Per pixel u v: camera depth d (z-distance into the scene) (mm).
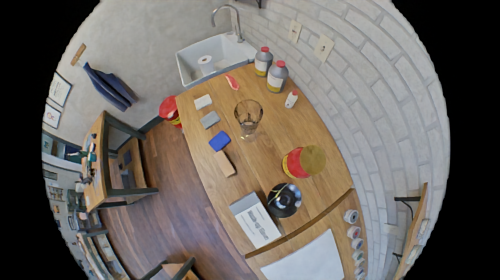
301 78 555
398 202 185
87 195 469
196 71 1097
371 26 88
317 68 419
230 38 797
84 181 411
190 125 556
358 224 395
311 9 219
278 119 548
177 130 1536
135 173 1245
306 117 546
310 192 464
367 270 251
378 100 224
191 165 1415
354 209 422
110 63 442
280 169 494
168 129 1548
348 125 410
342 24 174
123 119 1067
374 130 284
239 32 677
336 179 469
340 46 248
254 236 378
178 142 1493
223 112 566
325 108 506
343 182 462
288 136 526
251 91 590
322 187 465
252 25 598
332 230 408
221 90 599
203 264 1083
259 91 589
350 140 430
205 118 548
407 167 152
